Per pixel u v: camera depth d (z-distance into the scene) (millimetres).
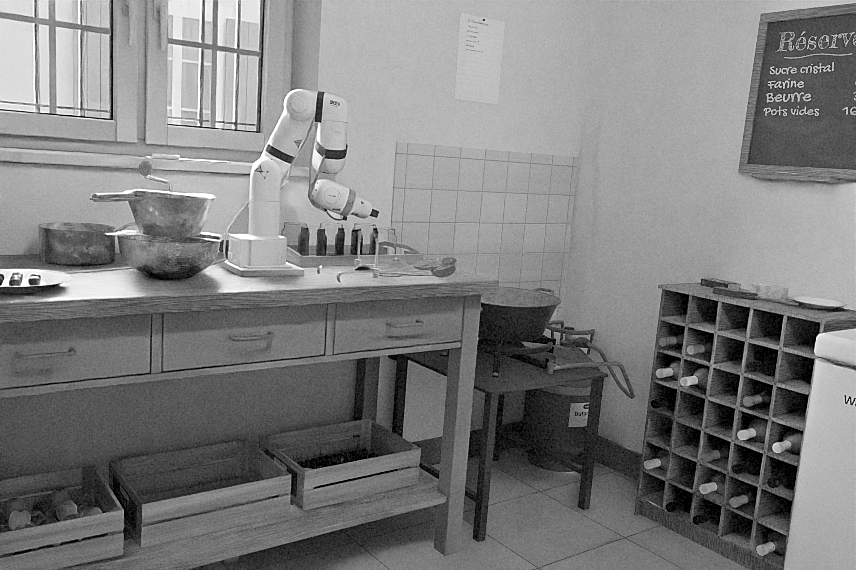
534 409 3109
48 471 2240
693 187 2852
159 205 1814
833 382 1805
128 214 2244
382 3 2609
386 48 2648
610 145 3150
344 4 2528
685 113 2867
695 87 2829
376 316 2092
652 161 2990
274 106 2620
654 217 2993
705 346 2547
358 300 1996
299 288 1899
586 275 3278
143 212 1831
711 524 2594
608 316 3193
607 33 3140
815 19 2468
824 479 1832
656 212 2985
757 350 2447
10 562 1763
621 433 3164
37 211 2104
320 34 2497
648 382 3047
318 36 2506
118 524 1886
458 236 2967
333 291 1947
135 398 2350
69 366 1650
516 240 3149
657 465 2693
